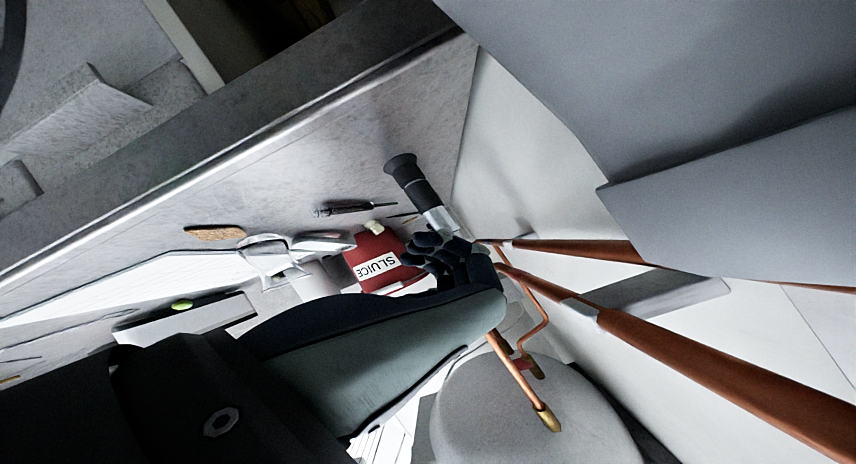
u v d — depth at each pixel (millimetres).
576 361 486
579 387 373
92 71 147
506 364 308
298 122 107
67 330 310
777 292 76
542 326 397
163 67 171
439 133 188
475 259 107
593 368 386
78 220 126
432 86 128
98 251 156
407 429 775
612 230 128
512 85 125
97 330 403
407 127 159
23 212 130
